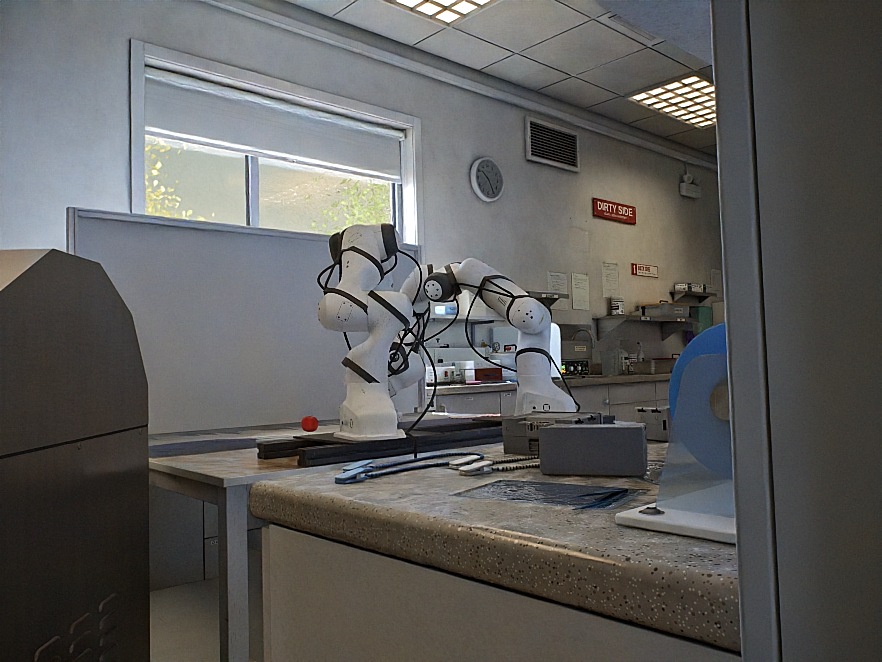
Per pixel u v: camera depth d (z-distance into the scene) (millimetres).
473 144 4977
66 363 1330
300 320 3157
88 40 3302
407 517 574
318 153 4227
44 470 1242
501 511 567
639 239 6325
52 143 3176
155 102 3592
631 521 500
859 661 189
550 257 5476
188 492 1717
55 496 1277
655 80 5309
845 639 192
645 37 4595
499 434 2111
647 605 411
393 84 4521
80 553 1363
